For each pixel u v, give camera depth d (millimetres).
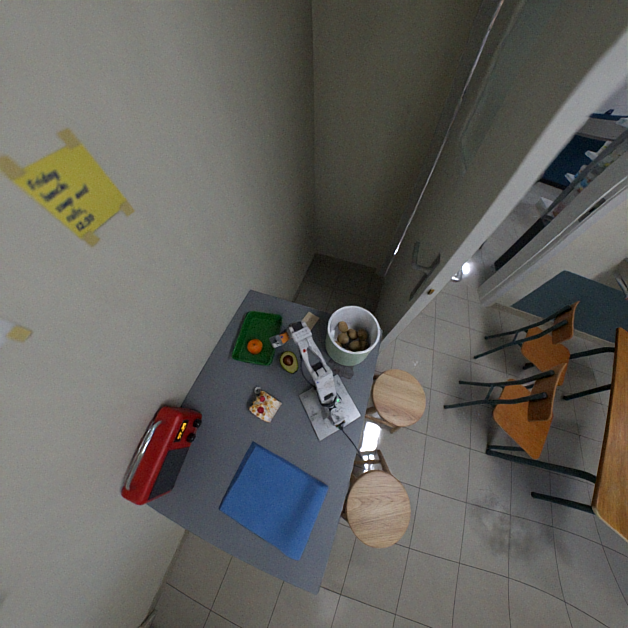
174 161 426
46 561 358
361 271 1952
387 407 948
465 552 937
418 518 1038
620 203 760
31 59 197
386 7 595
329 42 737
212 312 739
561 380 1036
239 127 570
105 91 266
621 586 830
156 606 843
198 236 569
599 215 836
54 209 263
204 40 369
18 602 334
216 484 586
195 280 611
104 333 396
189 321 638
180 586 889
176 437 544
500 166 326
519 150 272
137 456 491
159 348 551
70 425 365
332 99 928
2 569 299
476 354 1521
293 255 1404
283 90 699
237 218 712
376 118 939
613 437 664
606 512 552
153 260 460
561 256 1114
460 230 447
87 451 410
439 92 761
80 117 252
